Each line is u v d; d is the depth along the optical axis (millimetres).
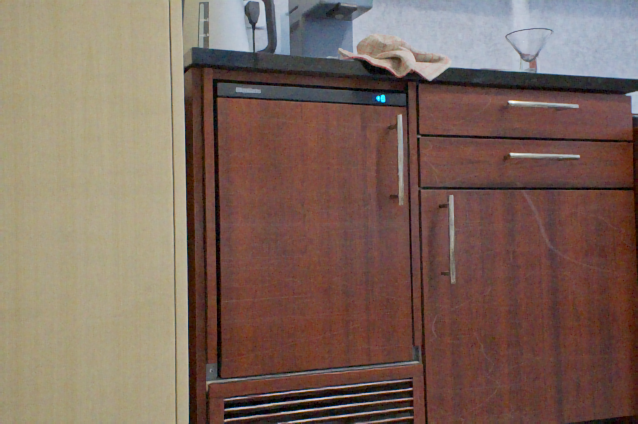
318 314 1483
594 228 1753
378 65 1504
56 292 1220
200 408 1405
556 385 1697
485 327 1631
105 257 1250
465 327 1612
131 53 1278
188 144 1448
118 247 1259
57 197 1225
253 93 1446
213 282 1406
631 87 1785
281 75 1489
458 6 2250
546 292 1696
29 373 1201
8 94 1203
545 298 1694
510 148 1672
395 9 2168
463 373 1606
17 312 1197
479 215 1635
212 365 1426
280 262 1456
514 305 1662
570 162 1734
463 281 1614
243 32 1685
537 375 1678
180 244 1299
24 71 1213
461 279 1612
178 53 1309
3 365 1188
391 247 1550
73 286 1230
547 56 2370
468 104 1634
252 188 1439
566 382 1707
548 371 1690
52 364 1214
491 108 1656
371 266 1531
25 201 1207
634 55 2502
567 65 2398
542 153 1705
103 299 1247
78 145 1240
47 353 1212
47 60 1227
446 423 1586
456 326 1604
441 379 1585
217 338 1439
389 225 1550
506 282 1656
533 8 2354
